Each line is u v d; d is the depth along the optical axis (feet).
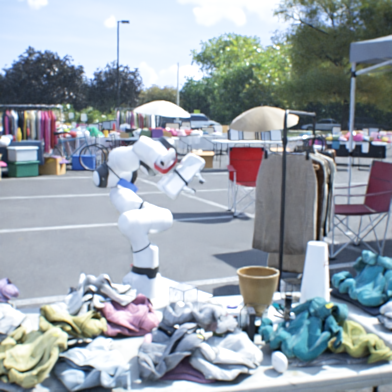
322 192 11.650
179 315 5.293
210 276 15.469
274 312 6.699
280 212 11.027
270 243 11.421
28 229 21.515
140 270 8.034
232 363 4.893
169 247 18.913
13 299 13.144
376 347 5.265
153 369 4.818
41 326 5.008
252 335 5.765
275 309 6.360
